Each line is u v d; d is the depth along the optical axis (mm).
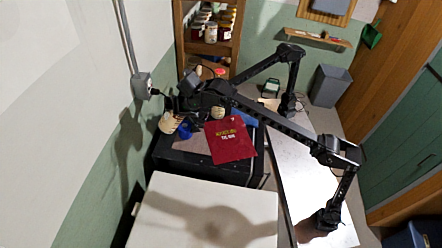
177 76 1307
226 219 729
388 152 1373
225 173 911
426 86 1037
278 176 1062
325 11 1696
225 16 1156
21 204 320
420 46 1086
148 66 845
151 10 755
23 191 325
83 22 420
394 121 1349
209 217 733
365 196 1557
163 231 691
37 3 285
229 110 1136
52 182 407
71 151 465
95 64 504
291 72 1047
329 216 737
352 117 2006
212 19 1421
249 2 1912
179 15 983
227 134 1015
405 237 1075
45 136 375
